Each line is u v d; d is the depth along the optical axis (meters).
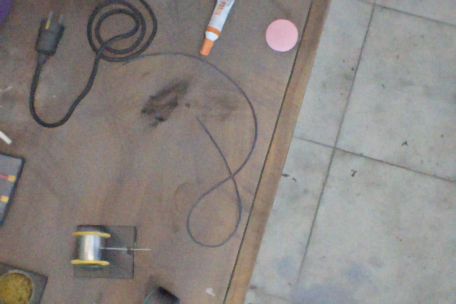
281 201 2.267
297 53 1.427
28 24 1.446
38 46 1.406
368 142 2.292
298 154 2.291
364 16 2.361
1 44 1.440
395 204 2.259
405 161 2.280
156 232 1.374
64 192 1.389
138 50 1.433
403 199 2.261
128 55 1.432
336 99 2.318
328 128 2.303
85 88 1.422
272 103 1.410
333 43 2.348
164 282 1.358
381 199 2.262
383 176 2.274
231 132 1.402
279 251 2.242
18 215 1.384
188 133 1.404
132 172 1.393
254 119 1.401
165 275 1.360
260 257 2.240
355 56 2.339
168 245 1.369
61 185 1.392
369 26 2.354
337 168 2.281
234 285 1.355
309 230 2.251
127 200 1.385
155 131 1.406
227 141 1.400
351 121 2.304
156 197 1.385
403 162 2.280
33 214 1.384
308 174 2.280
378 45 2.343
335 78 2.329
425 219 2.250
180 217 1.377
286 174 2.281
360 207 2.259
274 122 1.404
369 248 2.238
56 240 1.375
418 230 2.244
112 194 1.387
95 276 1.355
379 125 2.301
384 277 2.223
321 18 1.436
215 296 1.352
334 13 2.364
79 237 1.315
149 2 1.449
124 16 1.445
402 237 2.242
